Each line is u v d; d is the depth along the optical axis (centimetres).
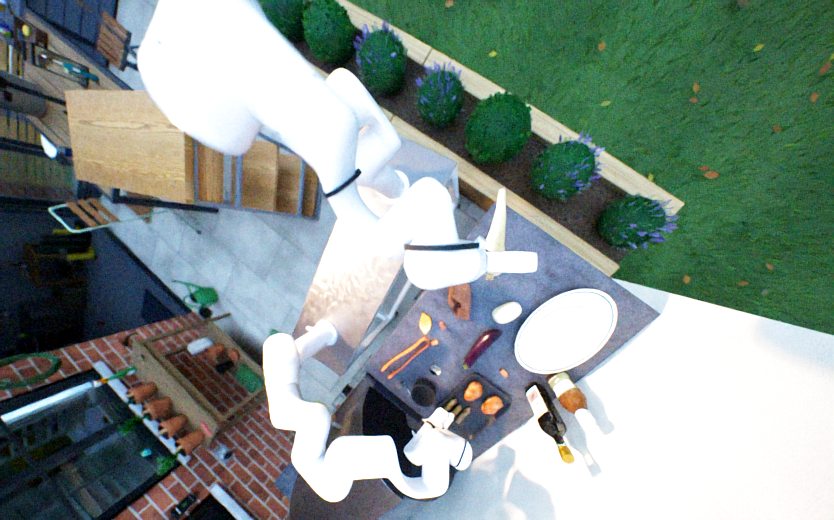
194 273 244.1
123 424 144.6
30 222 259.7
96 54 212.5
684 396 44.5
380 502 62.3
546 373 69.7
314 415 48.6
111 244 282.4
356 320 90.3
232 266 224.9
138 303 289.2
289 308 213.7
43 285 281.5
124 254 277.5
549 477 57.3
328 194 24.9
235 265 223.5
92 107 98.3
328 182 23.7
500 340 74.4
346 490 45.0
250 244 212.6
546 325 68.9
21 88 123.9
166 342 213.2
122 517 122.6
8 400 130.1
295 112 19.1
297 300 209.0
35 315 292.0
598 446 52.4
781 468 29.3
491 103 87.2
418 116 117.9
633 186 94.8
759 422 33.7
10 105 137.2
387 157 48.1
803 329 35.8
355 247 84.3
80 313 336.0
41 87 147.0
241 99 19.0
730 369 40.9
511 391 76.6
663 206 85.9
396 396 91.1
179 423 157.4
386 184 59.5
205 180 99.8
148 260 264.7
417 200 24.6
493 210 67.6
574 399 58.1
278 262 206.9
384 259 82.0
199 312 254.3
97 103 96.8
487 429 81.9
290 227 195.9
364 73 105.3
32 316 289.2
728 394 39.0
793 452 29.3
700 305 53.0
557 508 50.7
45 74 142.9
